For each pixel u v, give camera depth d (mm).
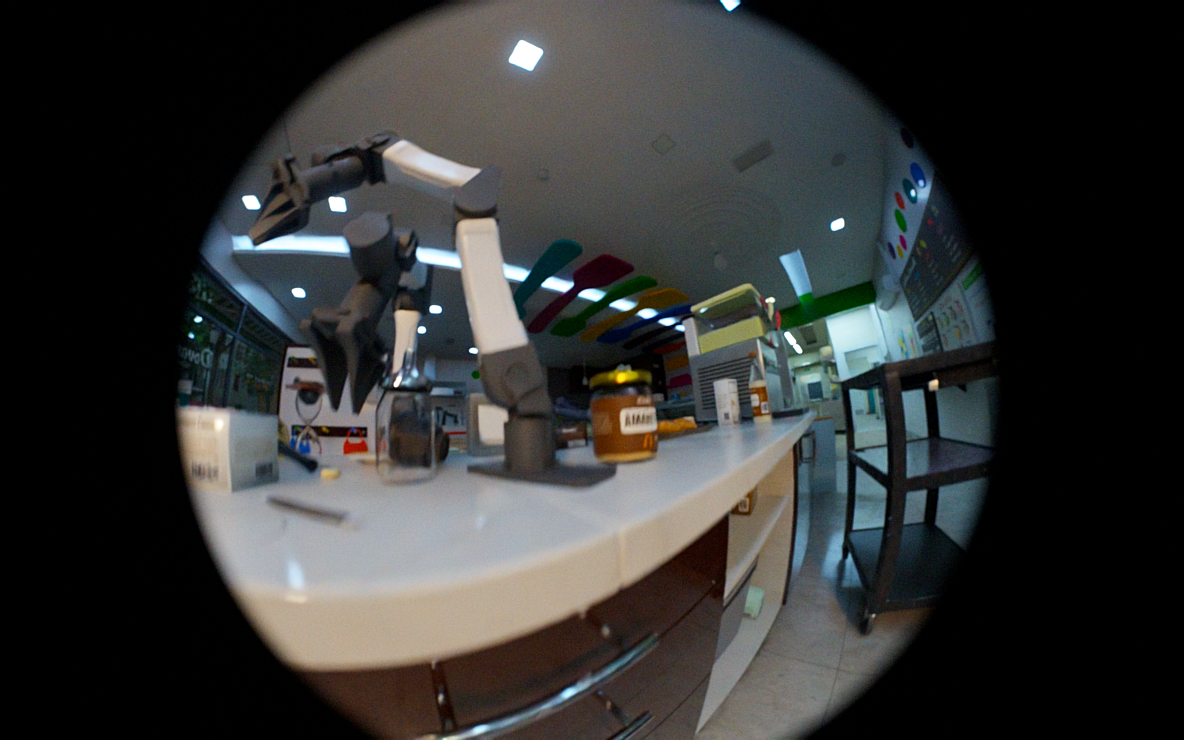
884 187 1021
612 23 481
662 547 131
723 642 457
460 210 247
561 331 5099
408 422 308
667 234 2628
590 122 1249
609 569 106
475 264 263
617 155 1572
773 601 618
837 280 3110
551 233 2553
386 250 202
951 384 270
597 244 2816
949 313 754
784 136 1071
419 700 55
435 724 50
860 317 3786
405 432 295
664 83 889
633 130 1319
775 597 617
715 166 1585
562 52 679
